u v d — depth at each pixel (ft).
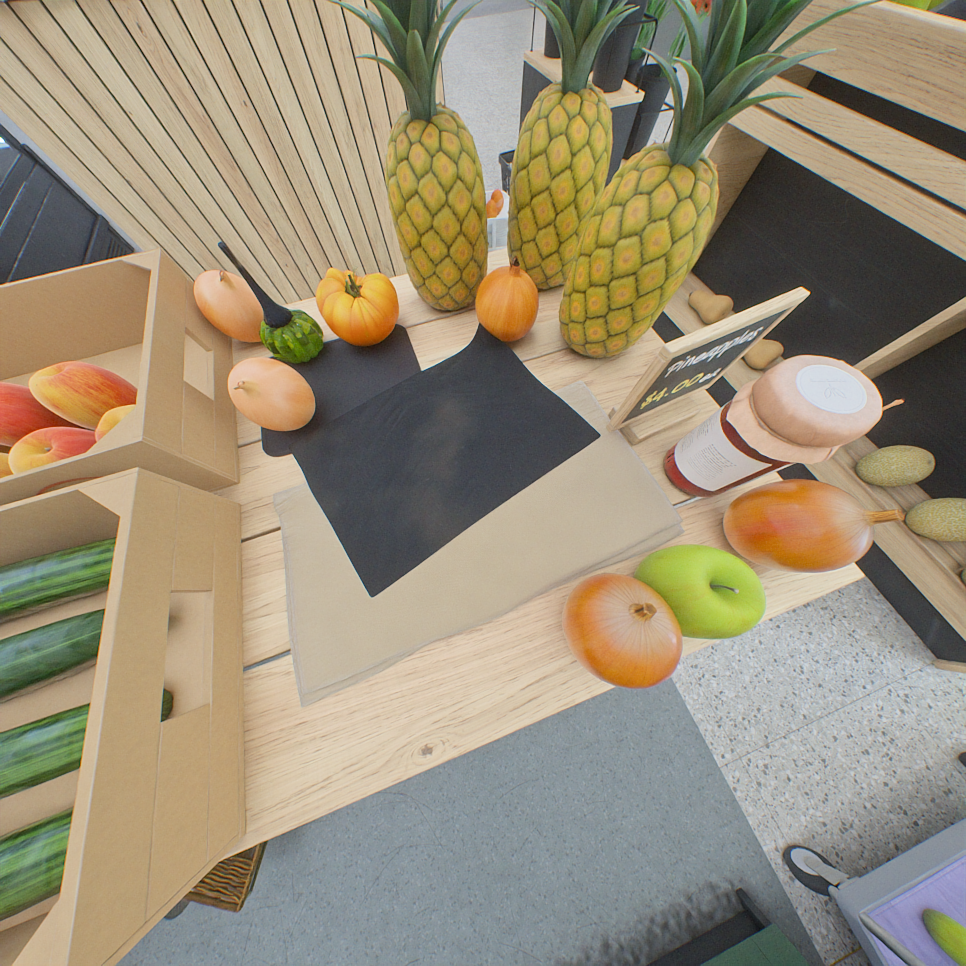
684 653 0.702
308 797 0.622
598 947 2.102
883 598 2.924
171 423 0.754
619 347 0.956
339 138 2.567
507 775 2.489
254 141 2.426
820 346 3.297
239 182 2.596
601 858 2.277
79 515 0.690
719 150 3.014
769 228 3.371
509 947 2.116
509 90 8.330
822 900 2.154
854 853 2.242
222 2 1.895
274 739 0.663
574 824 2.357
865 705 2.594
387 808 2.432
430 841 2.346
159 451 0.704
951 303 2.444
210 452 0.848
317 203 2.888
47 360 1.106
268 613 0.769
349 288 0.981
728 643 2.816
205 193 2.586
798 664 2.730
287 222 2.936
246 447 0.975
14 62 1.842
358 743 0.655
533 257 1.062
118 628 0.510
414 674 0.704
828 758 2.463
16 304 0.947
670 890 2.199
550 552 0.794
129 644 0.518
